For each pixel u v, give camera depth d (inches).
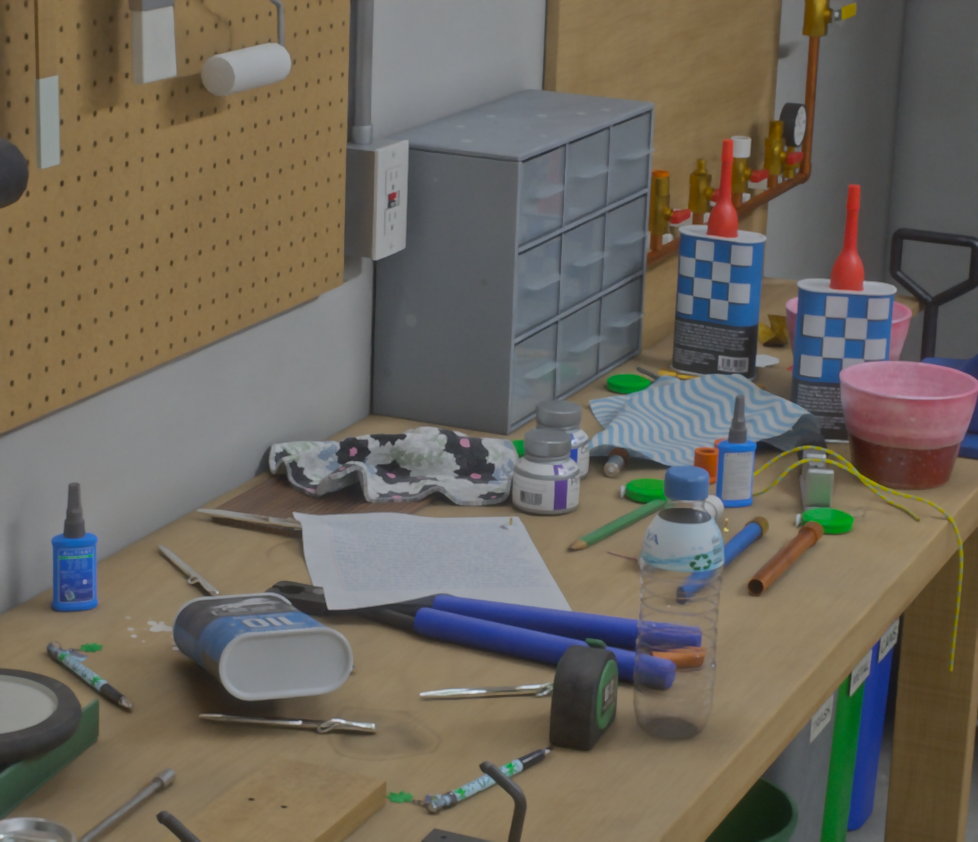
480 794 75.12
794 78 161.66
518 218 107.17
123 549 94.17
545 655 84.56
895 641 157.70
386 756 77.45
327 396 108.14
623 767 77.31
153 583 90.90
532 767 77.07
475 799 74.78
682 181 142.73
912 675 119.12
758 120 153.60
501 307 108.26
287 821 71.19
